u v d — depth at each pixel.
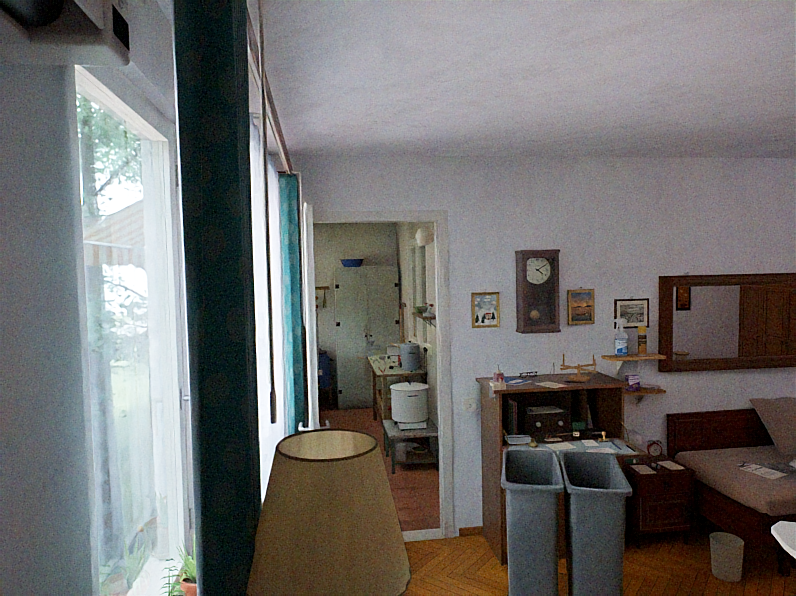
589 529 2.408
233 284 0.947
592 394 3.841
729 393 4.035
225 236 0.941
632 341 3.912
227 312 0.946
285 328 3.254
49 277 0.875
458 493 3.778
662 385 3.958
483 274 3.741
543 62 2.032
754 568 3.308
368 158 3.602
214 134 0.932
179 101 0.911
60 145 0.925
